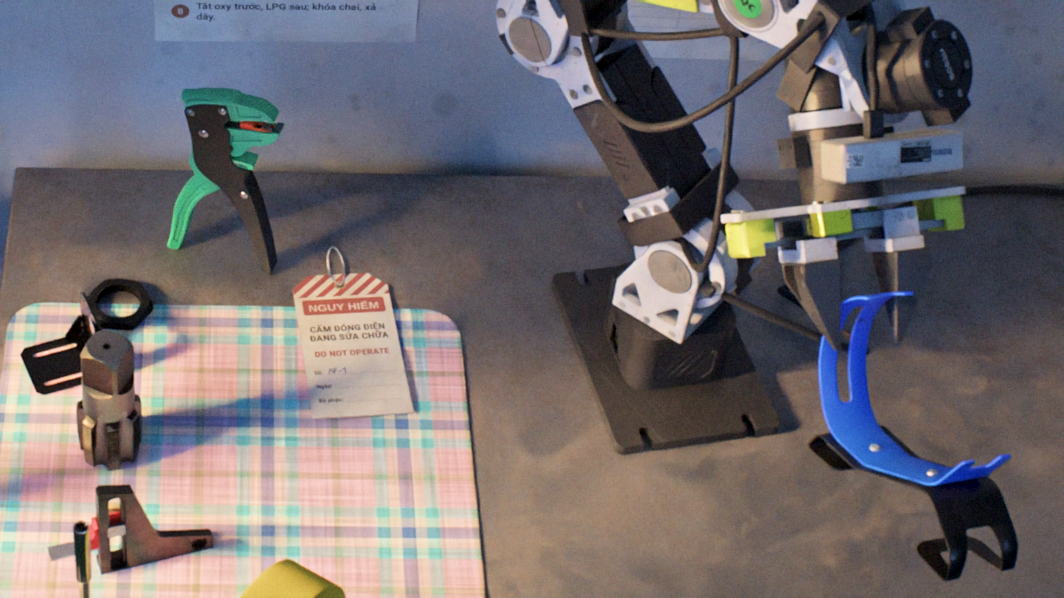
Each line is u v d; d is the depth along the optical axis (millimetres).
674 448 1581
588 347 1643
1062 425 1606
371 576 1486
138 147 1814
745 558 1507
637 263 1557
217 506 1528
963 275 1724
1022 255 1743
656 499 1545
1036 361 1655
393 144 1812
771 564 1503
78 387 1609
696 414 1594
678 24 1724
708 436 1580
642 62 1534
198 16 1717
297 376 1623
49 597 1465
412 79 1764
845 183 1318
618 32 1452
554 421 1598
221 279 1700
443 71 1759
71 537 1504
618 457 1574
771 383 1632
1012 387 1634
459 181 1793
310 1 1707
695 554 1508
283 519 1521
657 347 1580
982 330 1679
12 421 1582
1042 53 1748
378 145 1813
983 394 1628
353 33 1729
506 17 1538
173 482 1543
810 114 1380
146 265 1710
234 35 1730
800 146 1382
